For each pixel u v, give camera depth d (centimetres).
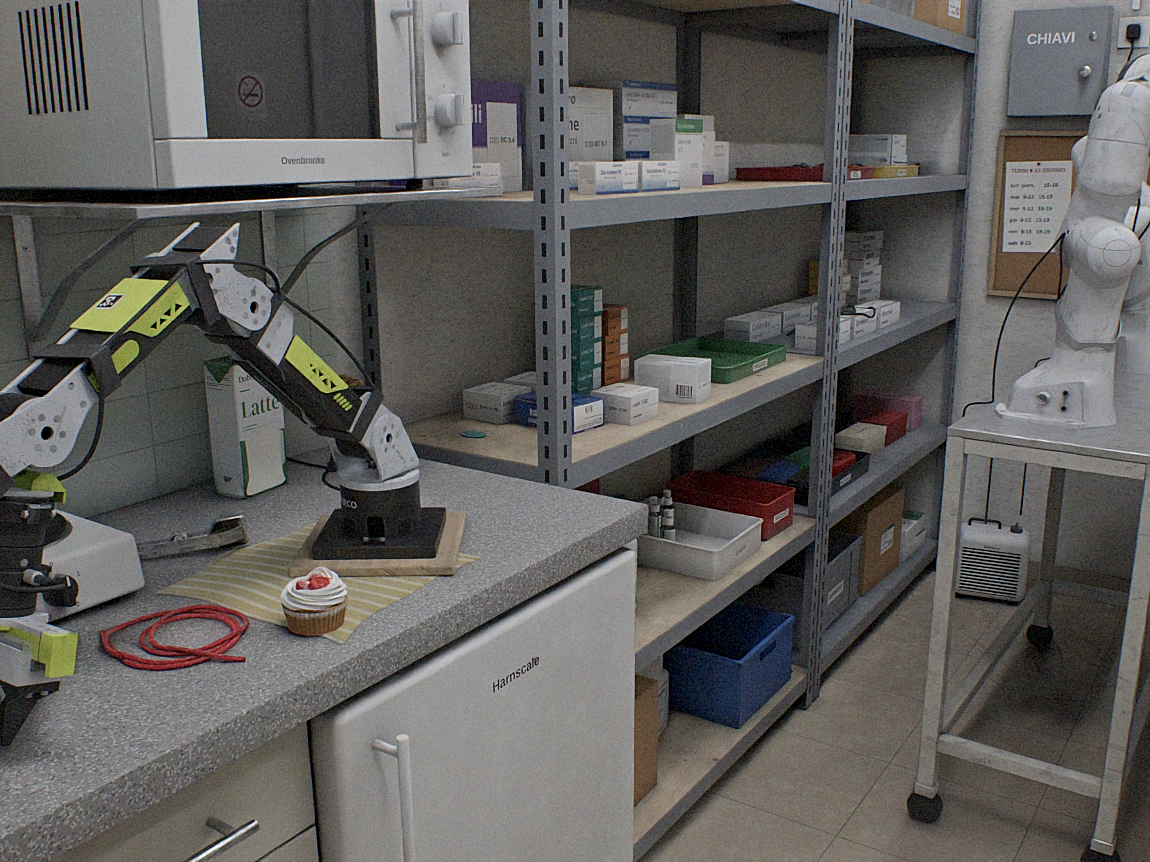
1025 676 285.6
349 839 105.7
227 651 103.4
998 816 224.9
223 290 98.9
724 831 221.7
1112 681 281.8
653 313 259.7
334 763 103.7
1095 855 202.9
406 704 109.8
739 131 284.3
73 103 111.1
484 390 193.7
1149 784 234.9
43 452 84.1
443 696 114.7
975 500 351.7
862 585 313.1
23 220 128.9
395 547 123.0
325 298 171.7
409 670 111.2
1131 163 191.0
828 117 238.5
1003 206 326.5
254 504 147.3
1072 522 335.4
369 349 180.2
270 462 152.6
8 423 81.1
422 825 114.6
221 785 96.0
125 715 91.4
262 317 103.7
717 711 244.0
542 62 149.0
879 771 242.5
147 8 101.2
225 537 128.5
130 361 90.6
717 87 271.1
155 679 97.8
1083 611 325.5
